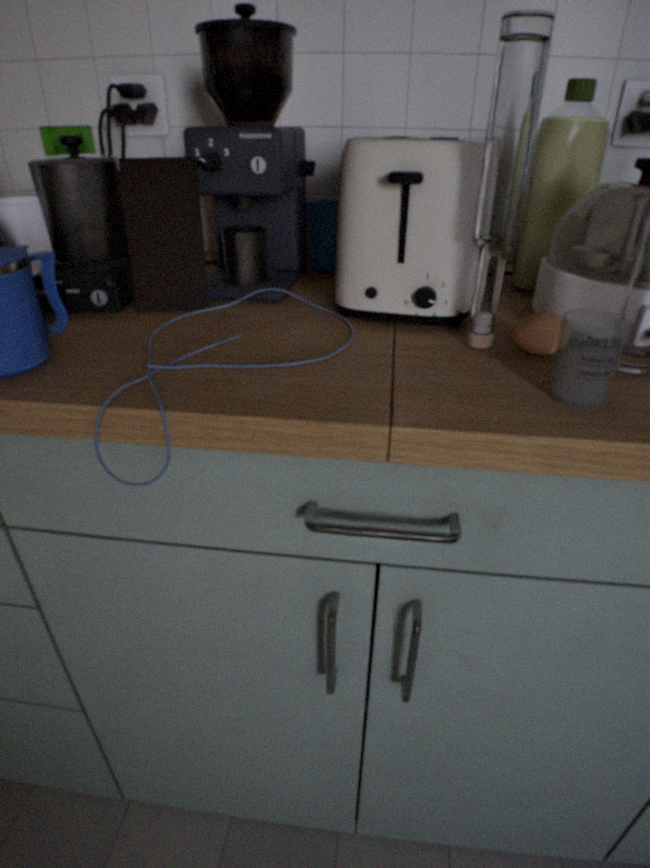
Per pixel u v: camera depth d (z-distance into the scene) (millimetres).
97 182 579
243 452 457
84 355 512
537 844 778
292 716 663
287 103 799
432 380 470
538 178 652
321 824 821
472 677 580
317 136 818
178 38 769
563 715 599
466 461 404
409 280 561
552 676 564
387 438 403
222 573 540
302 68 772
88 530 531
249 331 574
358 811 784
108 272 599
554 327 493
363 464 448
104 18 764
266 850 893
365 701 685
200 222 612
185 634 601
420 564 500
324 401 432
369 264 563
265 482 471
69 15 767
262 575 534
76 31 777
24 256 445
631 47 709
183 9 749
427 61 749
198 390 447
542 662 554
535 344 504
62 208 579
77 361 499
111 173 591
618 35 704
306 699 640
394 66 757
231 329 579
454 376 478
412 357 516
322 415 412
